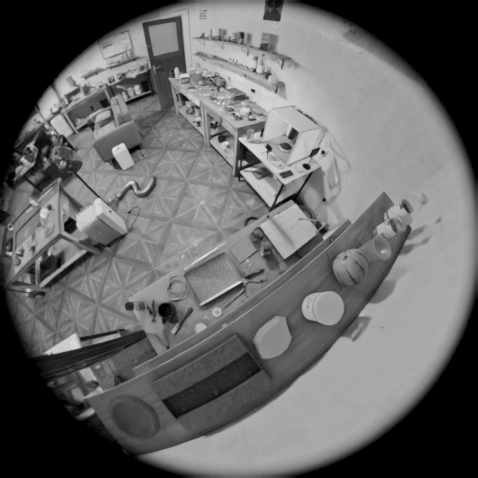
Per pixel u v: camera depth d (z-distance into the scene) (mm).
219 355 299
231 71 1739
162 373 288
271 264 1062
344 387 195
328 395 202
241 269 1035
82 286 1607
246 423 233
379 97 734
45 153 1602
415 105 550
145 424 218
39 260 1404
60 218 1144
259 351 304
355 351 261
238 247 1080
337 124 1183
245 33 1119
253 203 2234
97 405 219
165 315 882
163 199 2153
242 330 343
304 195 2135
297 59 1012
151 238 1937
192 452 180
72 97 2069
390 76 561
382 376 159
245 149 2104
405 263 376
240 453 154
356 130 1068
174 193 2200
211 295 960
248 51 1300
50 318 1351
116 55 2031
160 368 292
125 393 252
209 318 911
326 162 1546
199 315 912
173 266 1840
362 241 453
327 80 968
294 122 1242
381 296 357
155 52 1851
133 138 2190
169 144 2579
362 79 740
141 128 2759
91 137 2663
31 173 2102
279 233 1100
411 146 745
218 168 2422
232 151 2371
